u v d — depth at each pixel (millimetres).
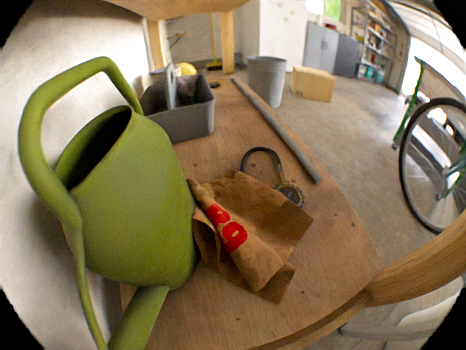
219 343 141
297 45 1648
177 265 168
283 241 261
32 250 61
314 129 945
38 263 63
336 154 778
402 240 382
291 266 220
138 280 118
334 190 332
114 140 227
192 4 427
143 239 107
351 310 154
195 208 244
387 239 413
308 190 338
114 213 95
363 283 176
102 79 319
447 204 365
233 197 313
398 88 2466
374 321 199
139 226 106
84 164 170
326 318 175
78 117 228
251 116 566
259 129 506
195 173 384
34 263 55
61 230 141
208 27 1783
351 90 1739
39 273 55
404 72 1997
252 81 1022
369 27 1487
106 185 94
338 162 735
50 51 87
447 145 295
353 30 1927
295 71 1264
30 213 80
